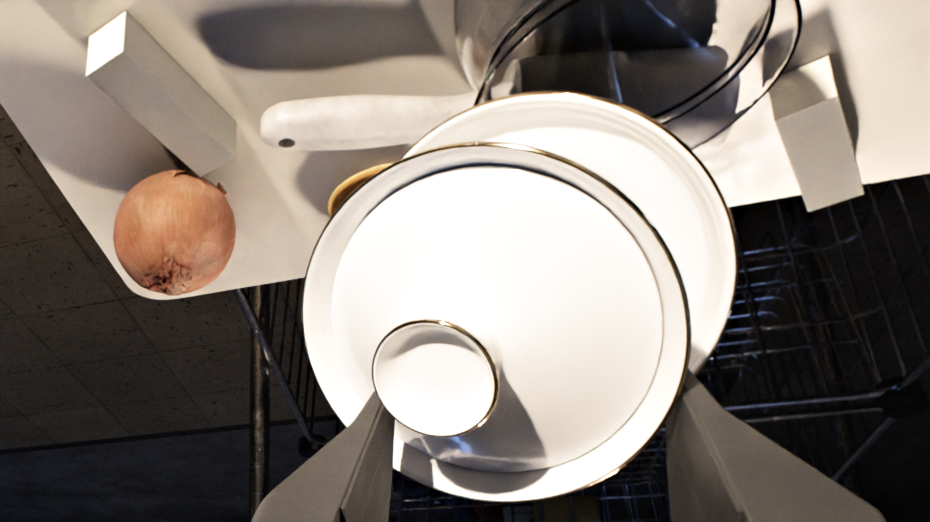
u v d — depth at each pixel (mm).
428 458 266
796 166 467
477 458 252
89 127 505
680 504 210
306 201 556
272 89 469
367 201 232
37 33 443
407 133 446
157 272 515
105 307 2340
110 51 427
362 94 469
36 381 2800
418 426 229
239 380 2710
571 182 201
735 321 1643
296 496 207
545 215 205
